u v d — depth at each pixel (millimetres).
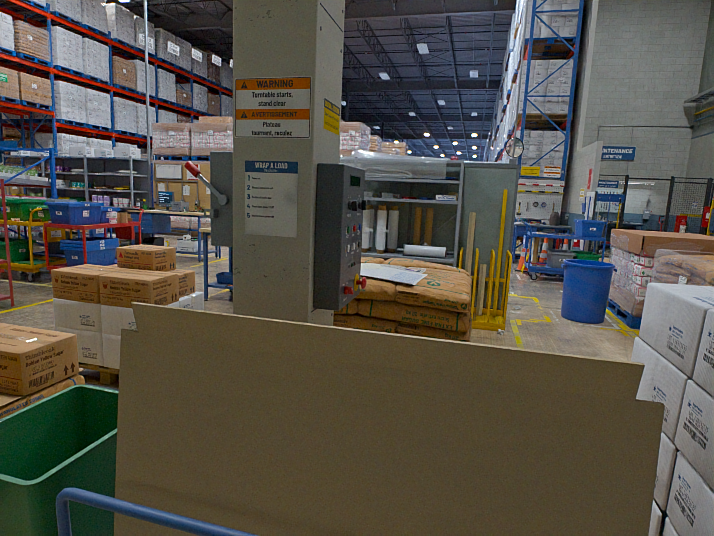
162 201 8764
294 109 1268
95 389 1585
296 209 1312
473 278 5300
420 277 2508
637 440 824
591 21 9624
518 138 10088
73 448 1595
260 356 1009
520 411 875
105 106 16223
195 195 8974
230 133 12656
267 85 1277
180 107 20361
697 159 13217
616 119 14155
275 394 1003
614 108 14122
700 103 13285
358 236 1520
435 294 2303
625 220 14531
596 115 14283
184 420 1065
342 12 1414
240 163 1337
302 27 1229
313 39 1226
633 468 827
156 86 18806
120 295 2914
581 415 847
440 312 2320
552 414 860
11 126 15349
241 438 1028
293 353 988
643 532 826
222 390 1036
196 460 1060
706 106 12909
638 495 826
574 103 10747
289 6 1229
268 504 1017
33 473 1446
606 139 14315
